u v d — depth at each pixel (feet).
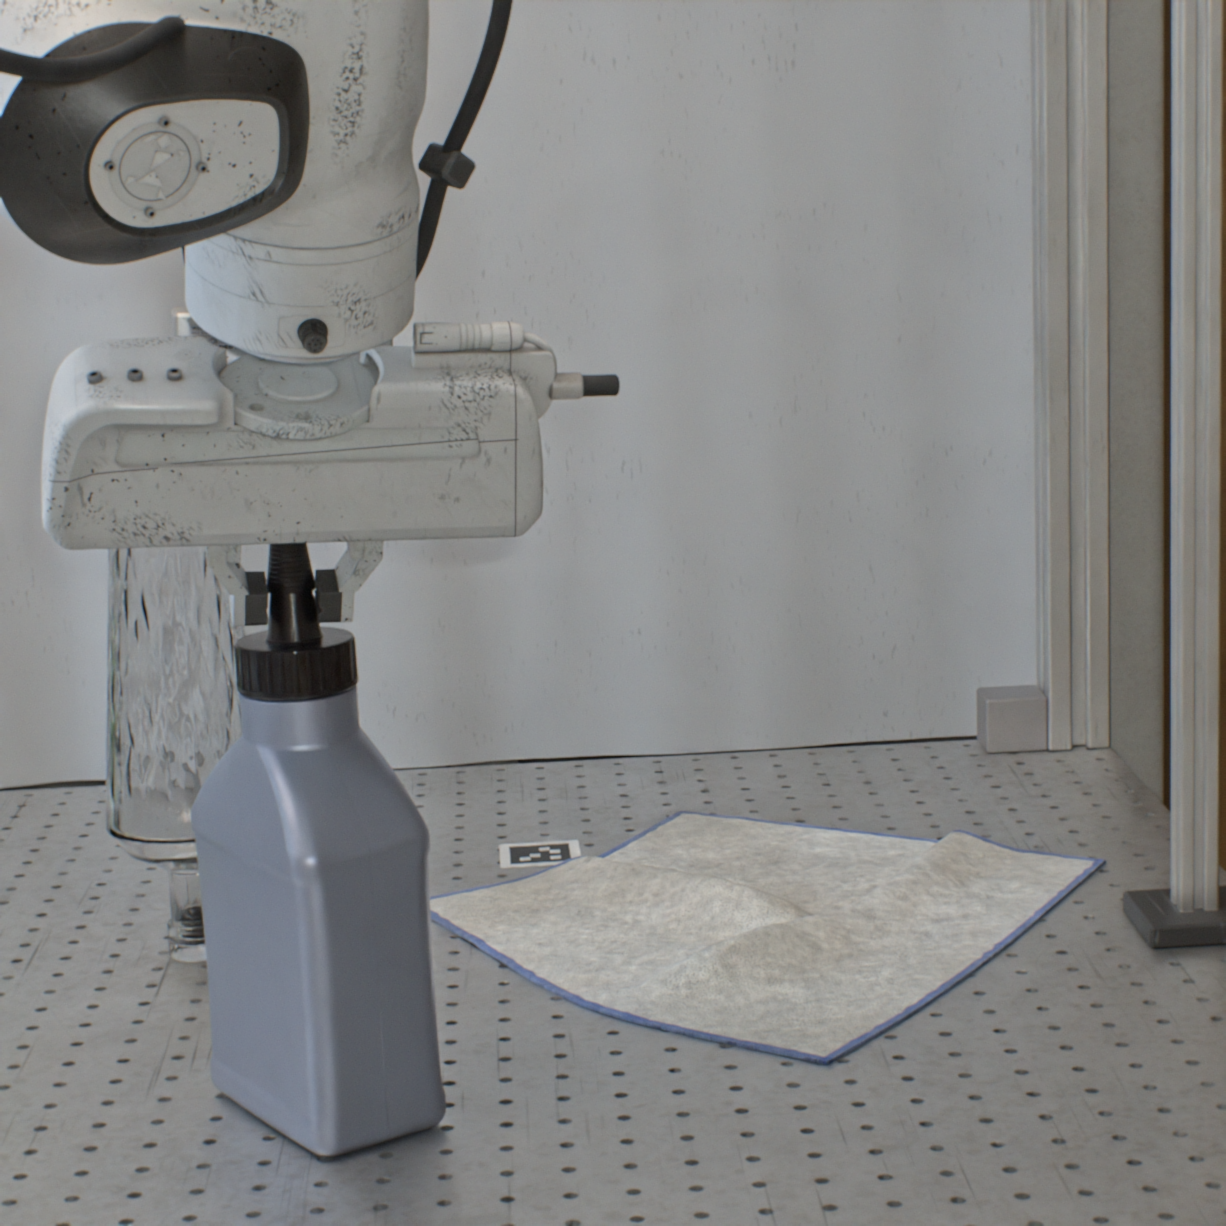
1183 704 4.245
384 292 3.206
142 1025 4.114
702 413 5.463
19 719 5.546
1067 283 5.289
